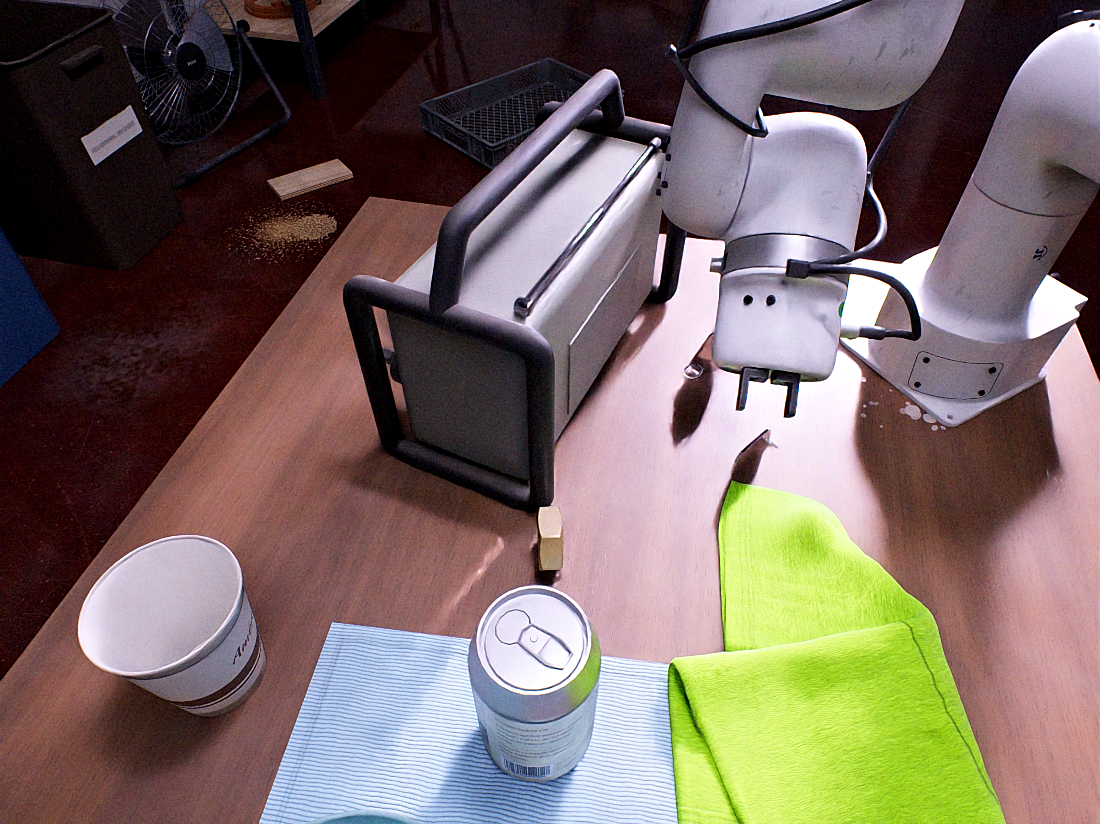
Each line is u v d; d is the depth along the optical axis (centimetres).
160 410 161.7
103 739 43.1
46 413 161.0
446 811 40.2
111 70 178.1
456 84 279.9
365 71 287.7
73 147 171.9
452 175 232.8
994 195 51.7
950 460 57.9
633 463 57.5
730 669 43.9
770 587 49.4
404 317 46.7
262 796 41.0
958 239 55.6
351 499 55.0
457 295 43.2
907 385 62.4
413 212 82.5
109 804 40.7
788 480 56.4
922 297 59.8
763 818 39.4
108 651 38.9
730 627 47.5
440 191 226.1
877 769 40.3
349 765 41.8
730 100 38.5
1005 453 58.4
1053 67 46.2
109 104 179.5
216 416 60.8
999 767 42.2
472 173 233.7
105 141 180.2
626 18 328.7
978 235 53.9
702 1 38.6
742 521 53.2
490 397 48.4
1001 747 43.0
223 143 246.5
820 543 49.5
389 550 52.0
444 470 55.4
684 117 41.3
